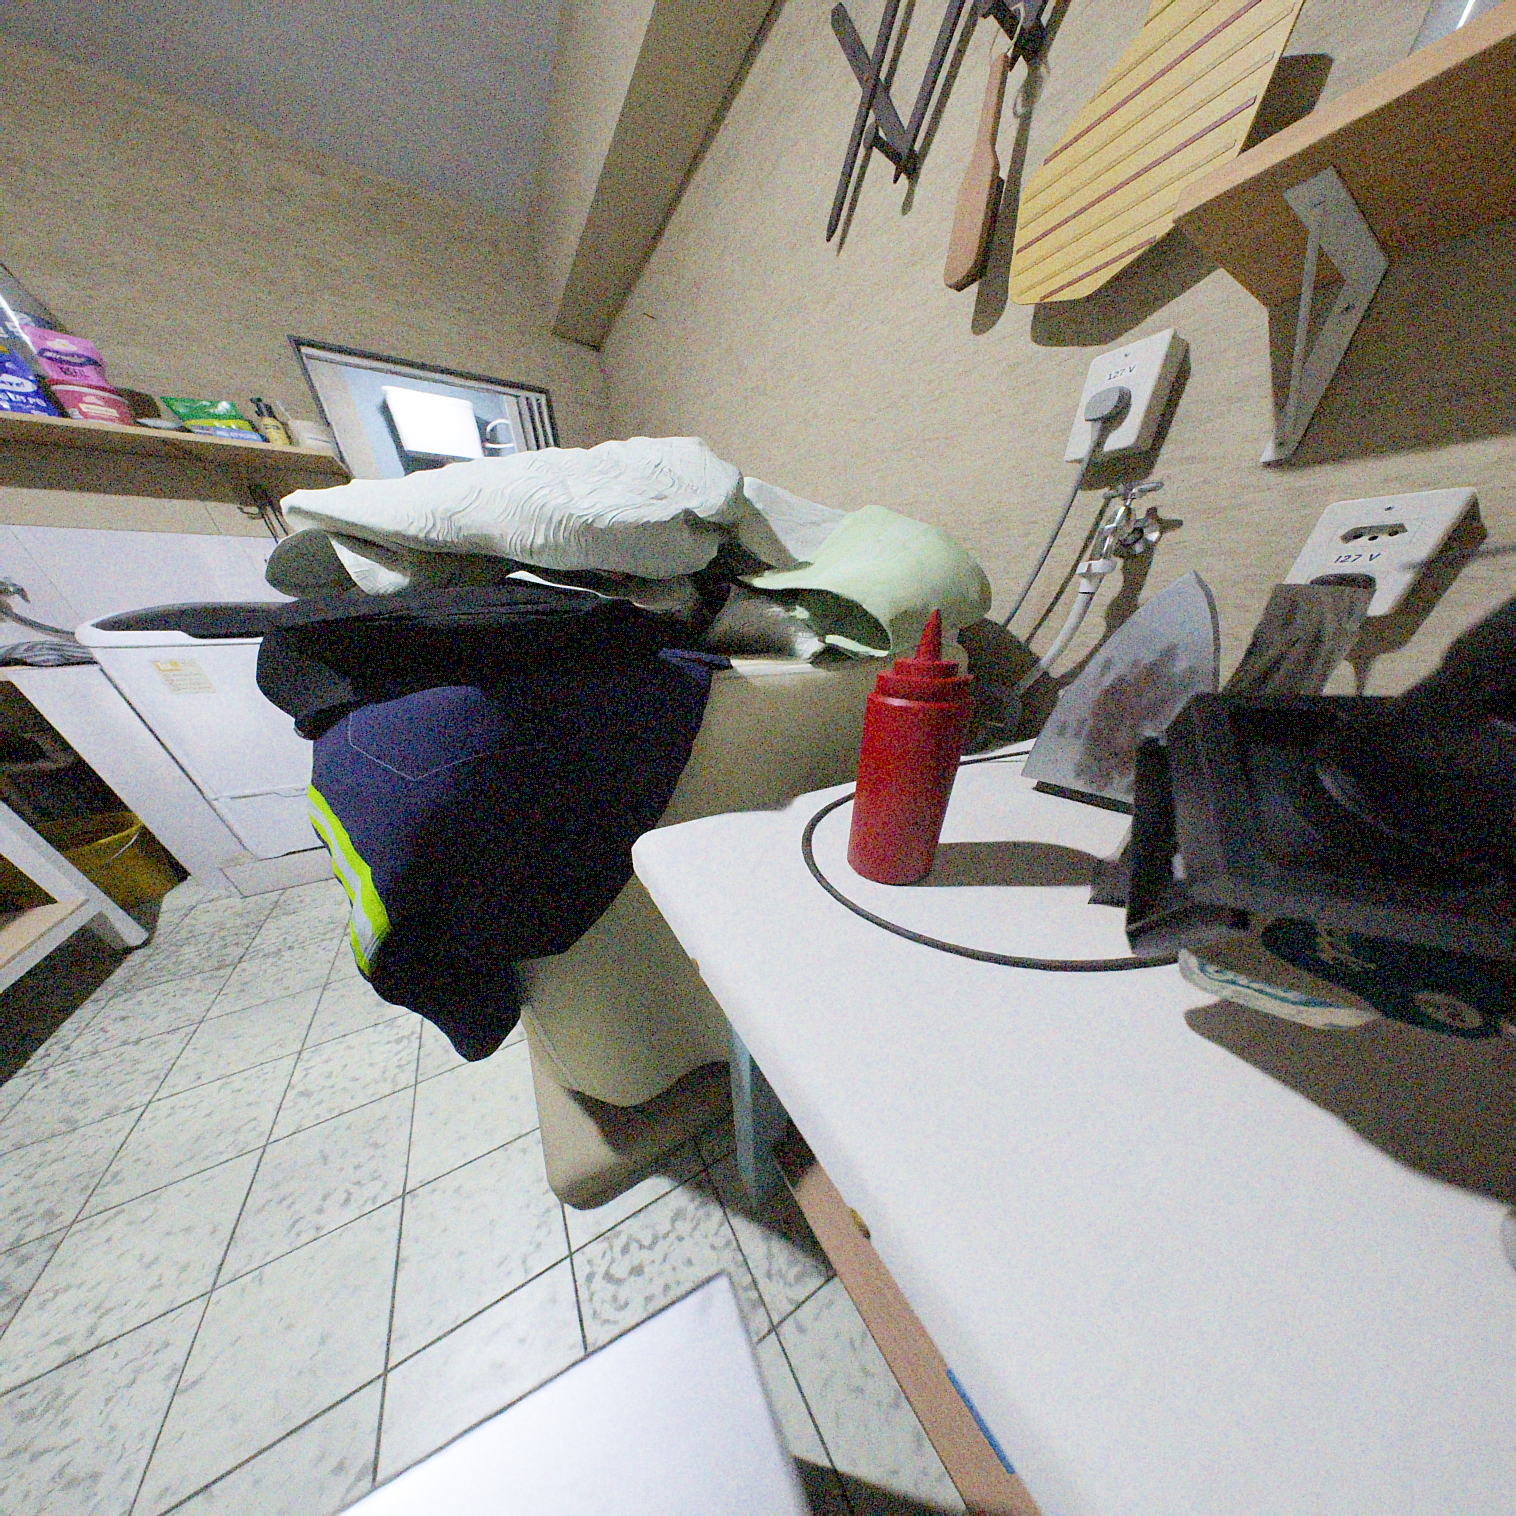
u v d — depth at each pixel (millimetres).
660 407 1418
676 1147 719
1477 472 350
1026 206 493
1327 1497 88
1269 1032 184
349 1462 455
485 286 1482
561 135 1116
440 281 1430
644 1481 78
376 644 347
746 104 825
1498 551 52
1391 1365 104
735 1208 647
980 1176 138
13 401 1063
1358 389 384
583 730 397
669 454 477
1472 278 331
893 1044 179
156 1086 811
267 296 1289
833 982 209
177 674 1058
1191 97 382
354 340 1400
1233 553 471
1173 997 201
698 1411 85
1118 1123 152
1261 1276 117
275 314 1309
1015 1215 129
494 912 323
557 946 412
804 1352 522
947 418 680
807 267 813
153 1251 604
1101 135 432
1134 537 516
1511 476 340
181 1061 856
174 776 1212
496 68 1033
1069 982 209
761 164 835
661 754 430
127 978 1046
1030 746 558
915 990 204
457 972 348
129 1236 618
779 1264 592
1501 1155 143
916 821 252
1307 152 268
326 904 1305
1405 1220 128
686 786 501
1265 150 277
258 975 1054
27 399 1076
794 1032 186
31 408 1078
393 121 1145
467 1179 679
